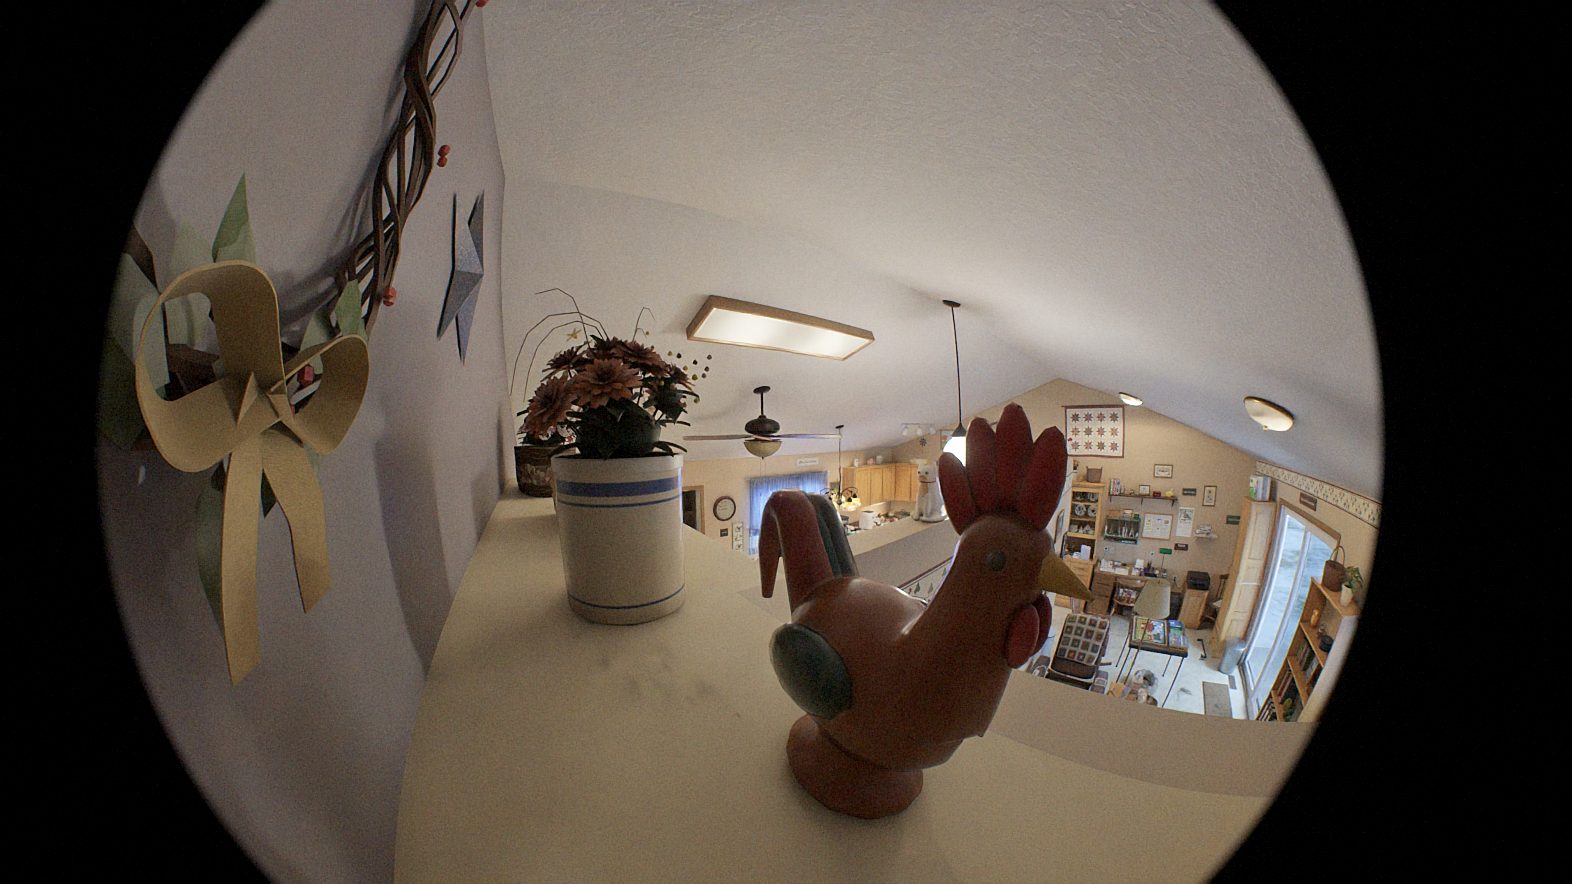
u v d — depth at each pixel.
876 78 0.337
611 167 0.815
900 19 0.203
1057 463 0.112
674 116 0.540
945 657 0.135
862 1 0.191
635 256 1.360
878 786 0.178
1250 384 0.452
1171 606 2.355
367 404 0.236
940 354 2.943
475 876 0.073
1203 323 0.453
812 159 0.669
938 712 0.130
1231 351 0.425
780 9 0.231
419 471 0.397
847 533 6.389
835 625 0.213
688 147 0.685
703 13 0.248
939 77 0.287
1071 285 0.853
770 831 0.164
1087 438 4.078
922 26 0.202
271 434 0.058
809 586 0.269
